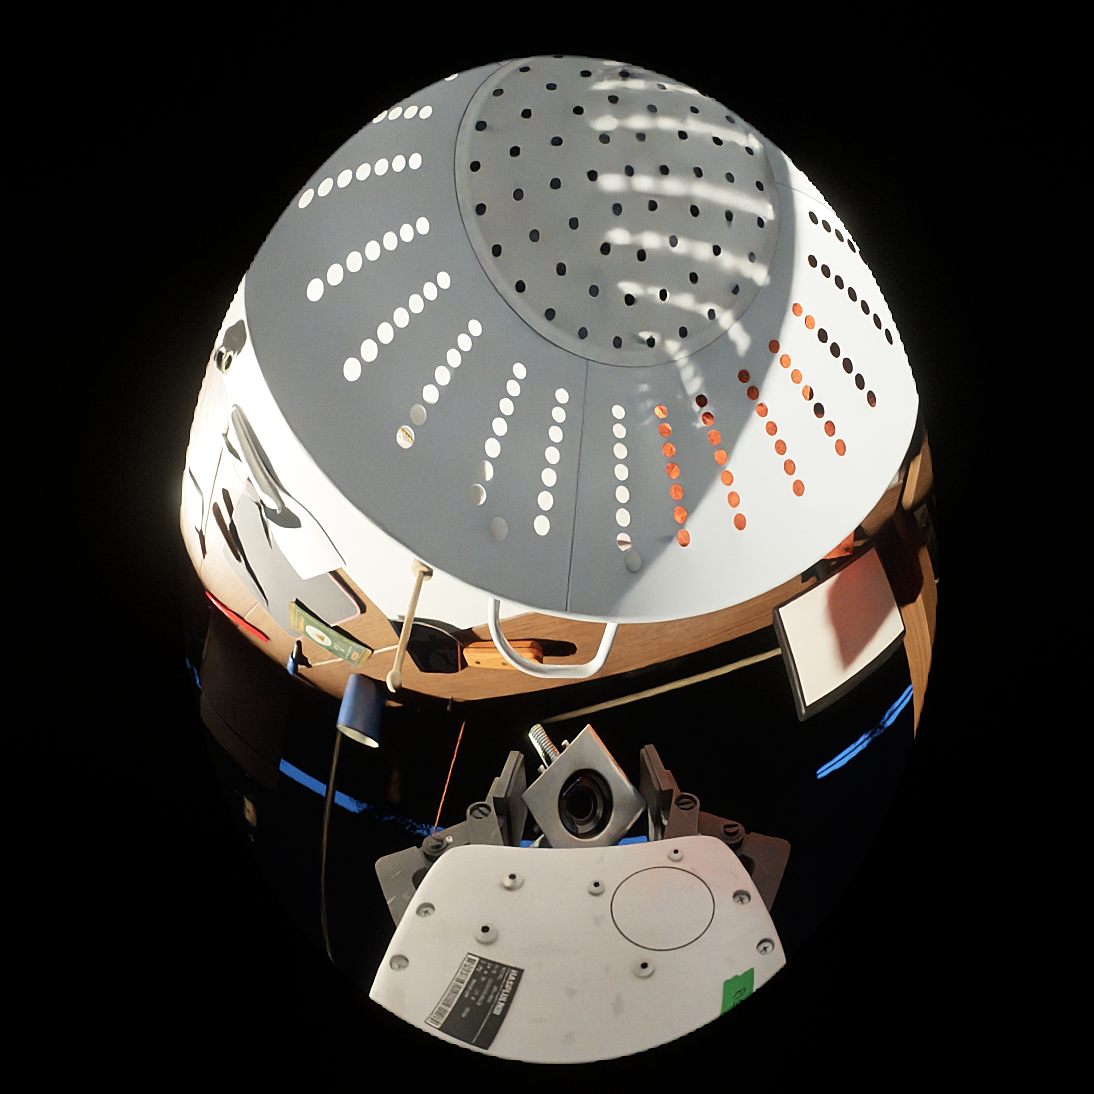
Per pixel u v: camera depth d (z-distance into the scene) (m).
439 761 2.643
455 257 0.100
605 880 0.063
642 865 0.067
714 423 0.127
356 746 4.985
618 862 0.070
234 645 0.484
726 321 0.123
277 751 0.554
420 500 0.098
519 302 0.126
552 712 2.756
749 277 0.108
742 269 0.108
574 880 0.064
